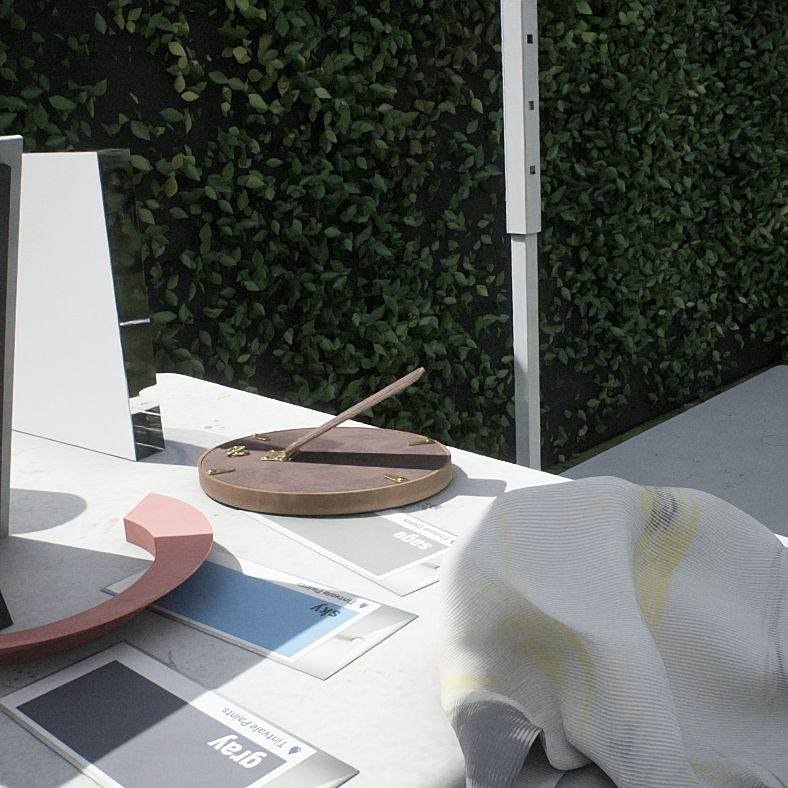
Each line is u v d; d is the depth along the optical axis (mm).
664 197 2843
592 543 393
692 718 375
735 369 3327
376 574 523
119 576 538
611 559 385
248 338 1945
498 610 391
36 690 435
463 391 2402
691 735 369
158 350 1778
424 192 2207
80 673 446
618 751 343
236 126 1848
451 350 2272
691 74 2741
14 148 489
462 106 2245
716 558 409
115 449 716
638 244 2712
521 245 1365
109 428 714
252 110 1841
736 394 3048
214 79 1784
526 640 400
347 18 1959
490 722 350
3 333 521
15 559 565
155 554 554
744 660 375
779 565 404
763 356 3453
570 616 373
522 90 1301
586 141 2443
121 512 621
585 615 374
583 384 2738
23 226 713
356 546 556
